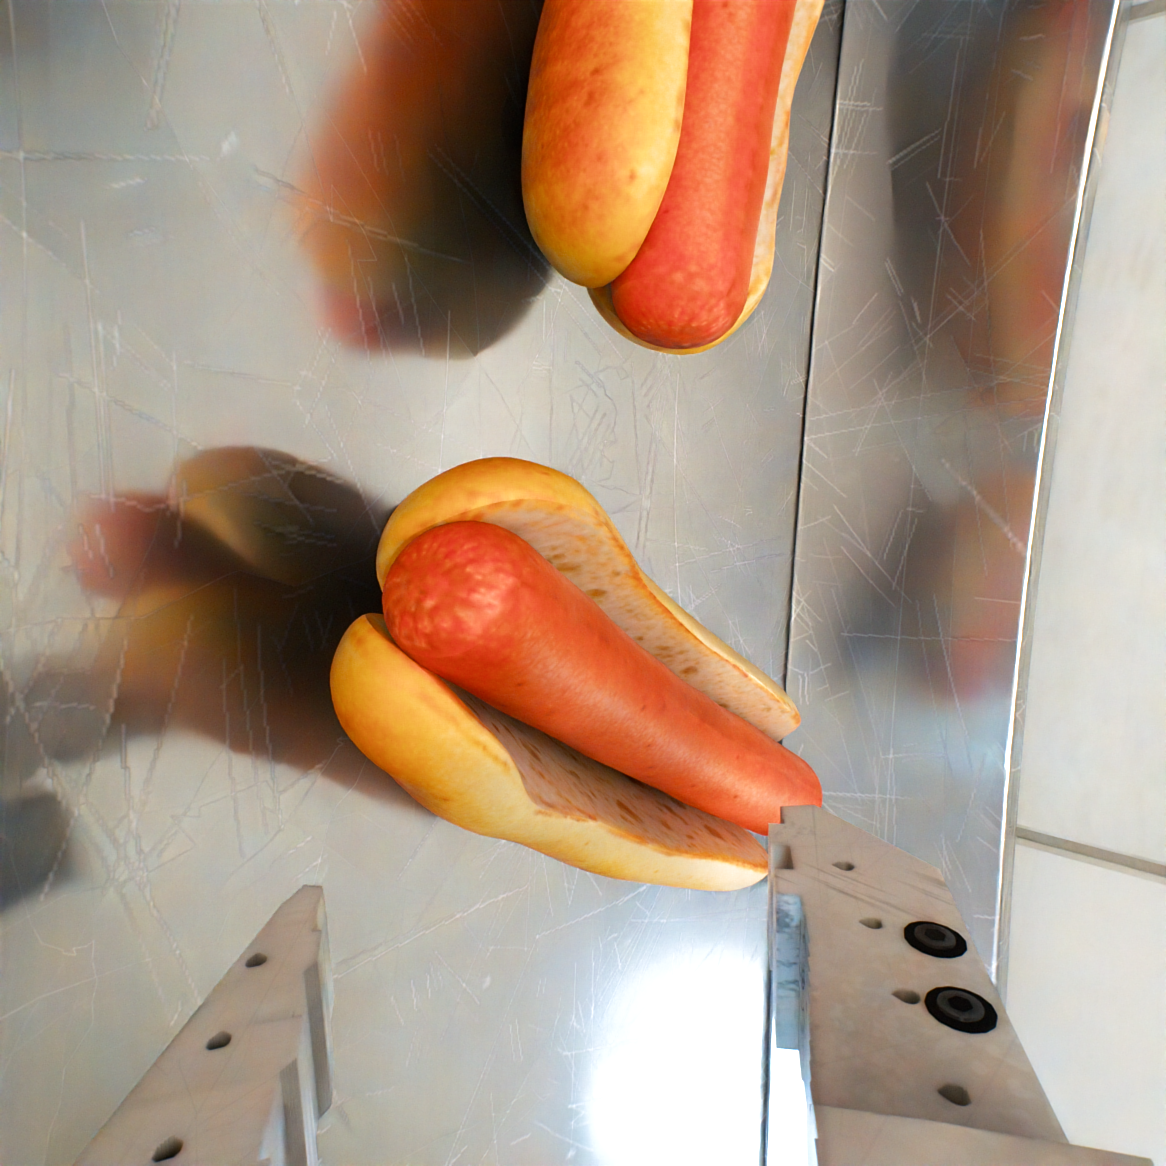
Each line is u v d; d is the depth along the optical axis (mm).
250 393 118
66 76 99
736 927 262
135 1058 117
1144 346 229
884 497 249
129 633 109
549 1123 194
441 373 144
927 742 250
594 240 127
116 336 104
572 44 130
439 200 140
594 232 127
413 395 140
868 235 246
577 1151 204
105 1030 114
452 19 139
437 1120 165
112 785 110
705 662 167
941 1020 77
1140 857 241
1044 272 225
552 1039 191
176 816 117
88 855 109
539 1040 187
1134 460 232
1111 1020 249
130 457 107
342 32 124
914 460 244
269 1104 74
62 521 102
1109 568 237
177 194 108
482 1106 175
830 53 244
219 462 115
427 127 137
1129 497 233
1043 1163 54
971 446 236
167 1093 76
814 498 260
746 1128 280
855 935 88
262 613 123
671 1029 235
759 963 278
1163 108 225
